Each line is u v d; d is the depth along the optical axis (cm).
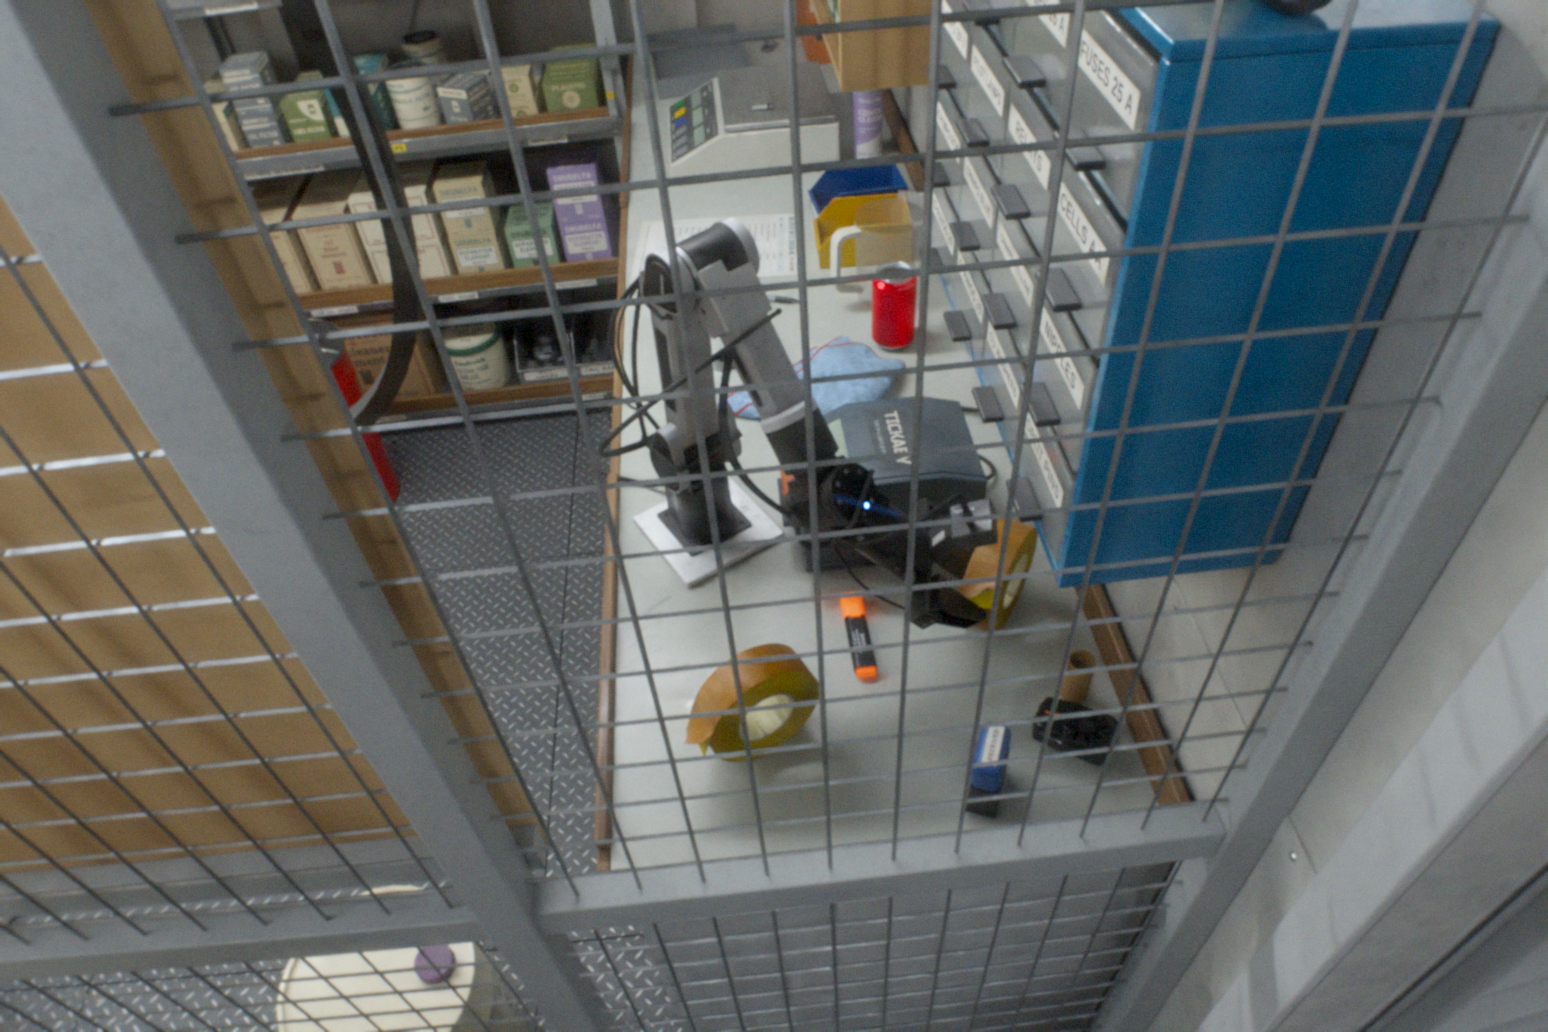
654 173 196.8
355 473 50.4
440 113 232.9
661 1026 167.5
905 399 120.4
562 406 43.8
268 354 44.9
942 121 91.6
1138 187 50.7
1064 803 97.2
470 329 272.9
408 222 45.9
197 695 62.1
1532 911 81.8
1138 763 99.7
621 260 174.2
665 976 106.0
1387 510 53.2
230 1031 170.3
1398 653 59.7
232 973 178.0
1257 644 77.6
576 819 195.9
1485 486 49.9
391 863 72.0
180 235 36.5
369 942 77.7
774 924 84.3
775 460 135.0
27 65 29.7
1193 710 66.0
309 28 39.0
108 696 61.5
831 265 153.7
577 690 217.7
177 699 62.3
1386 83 47.1
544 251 38.0
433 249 243.8
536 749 207.8
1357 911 64.6
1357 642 59.0
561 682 57.4
